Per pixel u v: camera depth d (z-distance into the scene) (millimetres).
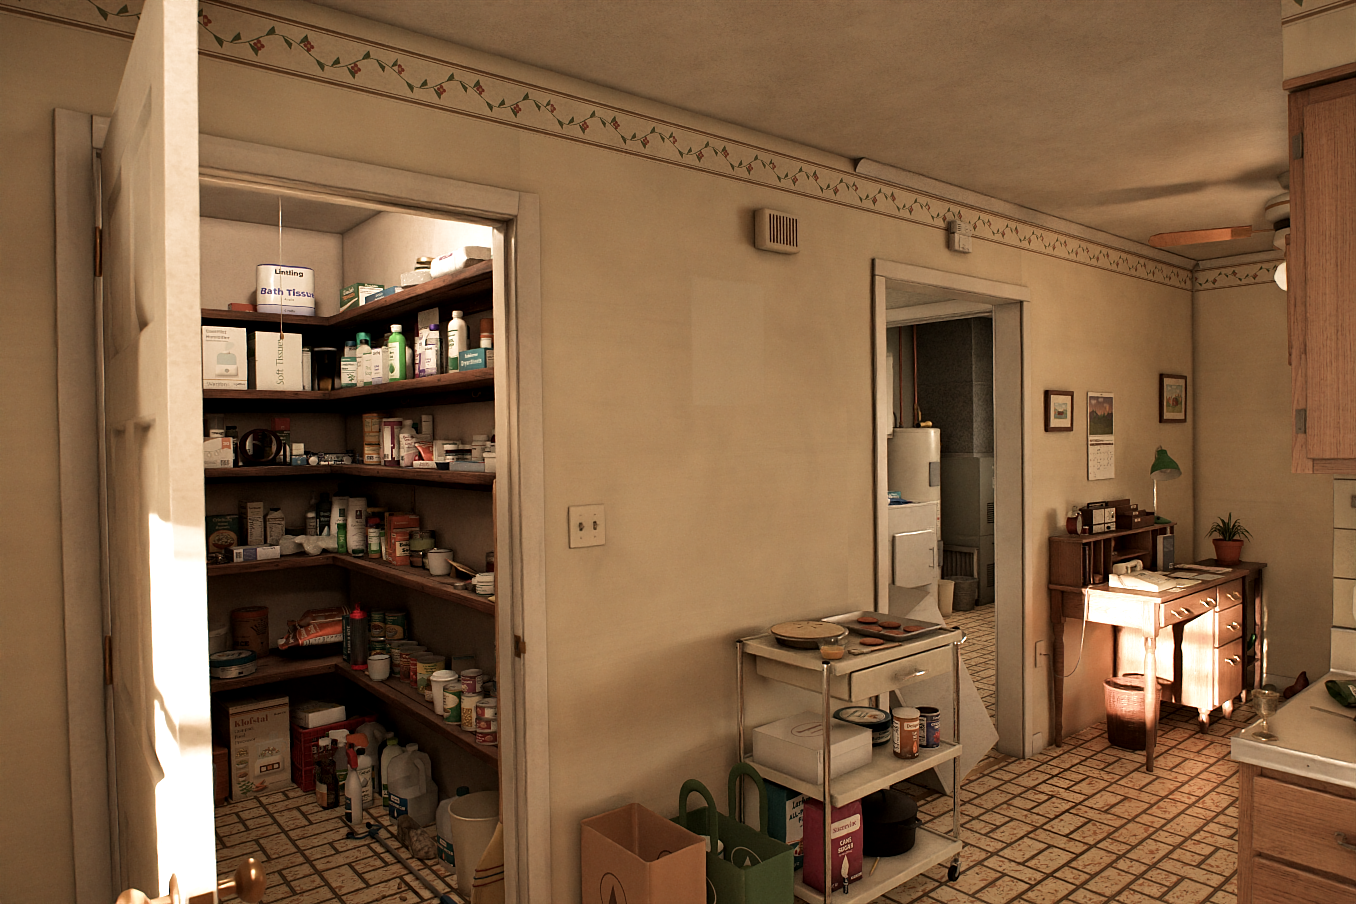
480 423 3064
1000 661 3950
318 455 3867
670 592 2590
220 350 3398
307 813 3407
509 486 2291
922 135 2866
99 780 1670
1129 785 3563
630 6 1975
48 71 1620
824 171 3017
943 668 2727
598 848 2278
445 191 2121
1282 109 2637
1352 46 1620
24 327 1602
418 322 3179
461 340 2861
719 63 2289
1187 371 5044
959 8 1999
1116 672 4439
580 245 2384
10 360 1588
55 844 1632
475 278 2631
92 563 1664
